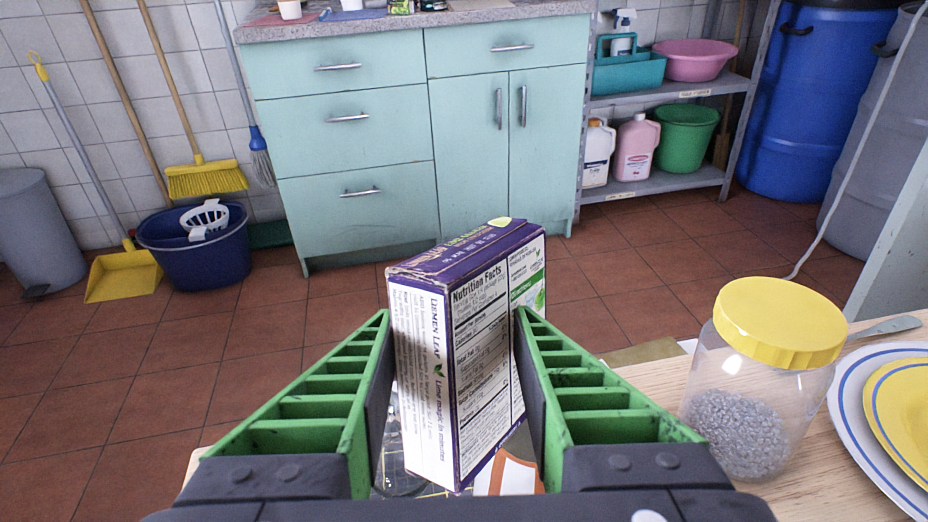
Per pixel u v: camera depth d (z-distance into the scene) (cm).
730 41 223.0
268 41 142.7
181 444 133.8
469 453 18.7
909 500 36.8
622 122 234.3
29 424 141.7
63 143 192.6
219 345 164.5
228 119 199.6
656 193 215.8
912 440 40.8
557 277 185.7
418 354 17.5
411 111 164.0
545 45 160.9
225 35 175.7
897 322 53.6
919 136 157.3
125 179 204.3
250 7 180.4
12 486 126.0
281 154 163.3
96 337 170.6
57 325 176.8
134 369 157.4
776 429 42.9
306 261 192.4
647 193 214.8
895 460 38.8
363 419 13.1
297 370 153.7
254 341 165.2
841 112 196.8
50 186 200.2
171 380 152.8
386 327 17.8
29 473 128.8
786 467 41.3
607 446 11.1
